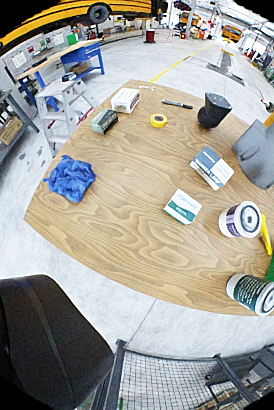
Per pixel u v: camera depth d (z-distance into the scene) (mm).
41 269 1039
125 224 368
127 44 2596
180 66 1963
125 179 395
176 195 328
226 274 345
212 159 361
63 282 1031
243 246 365
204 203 389
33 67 628
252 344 834
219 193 398
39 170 1264
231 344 878
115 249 353
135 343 915
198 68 2016
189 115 469
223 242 366
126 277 338
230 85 1910
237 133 466
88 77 1744
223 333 937
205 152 365
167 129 444
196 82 1773
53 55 742
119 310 1005
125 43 2672
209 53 2800
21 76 628
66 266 1070
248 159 385
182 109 476
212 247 362
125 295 1043
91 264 340
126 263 346
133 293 1051
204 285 337
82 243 352
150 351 889
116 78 1704
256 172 376
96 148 416
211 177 372
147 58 2041
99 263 342
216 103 310
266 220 387
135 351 883
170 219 376
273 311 300
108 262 344
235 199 397
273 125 253
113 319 978
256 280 238
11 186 1209
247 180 416
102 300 1020
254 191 408
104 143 421
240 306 318
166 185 396
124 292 1049
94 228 362
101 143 421
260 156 336
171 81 1718
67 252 343
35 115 1471
